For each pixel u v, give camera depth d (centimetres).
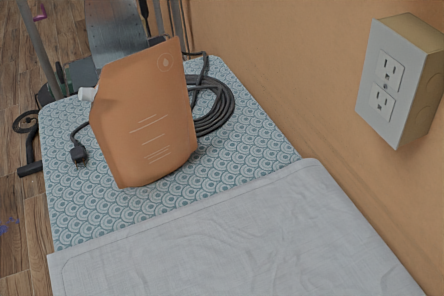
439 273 44.8
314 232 48.6
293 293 43.1
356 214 50.0
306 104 64.6
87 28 67.2
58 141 63.6
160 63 46.4
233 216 51.1
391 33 33.5
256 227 49.7
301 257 46.3
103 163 59.4
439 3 32.3
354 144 54.9
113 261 47.2
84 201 54.3
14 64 258.0
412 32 33.3
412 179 44.9
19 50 272.4
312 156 69.1
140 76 45.6
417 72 32.1
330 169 64.3
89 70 79.8
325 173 55.6
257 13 69.8
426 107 36.1
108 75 43.6
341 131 57.0
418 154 42.5
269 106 80.0
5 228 158.9
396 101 36.2
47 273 143.2
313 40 55.5
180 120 52.6
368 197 55.8
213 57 78.7
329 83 55.6
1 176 181.6
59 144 63.1
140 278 45.4
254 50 77.2
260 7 67.7
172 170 56.9
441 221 42.0
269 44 69.8
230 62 93.3
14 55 267.5
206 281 44.8
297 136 72.2
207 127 62.9
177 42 46.9
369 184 54.5
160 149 52.6
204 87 69.5
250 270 45.5
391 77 35.5
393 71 35.1
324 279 44.0
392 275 43.1
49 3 331.6
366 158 53.1
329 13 49.4
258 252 47.2
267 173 56.2
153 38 87.4
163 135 51.6
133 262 47.0
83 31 283.2
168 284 44.7
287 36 62.4
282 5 60.2
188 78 73.1
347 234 47.6
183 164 58.4
